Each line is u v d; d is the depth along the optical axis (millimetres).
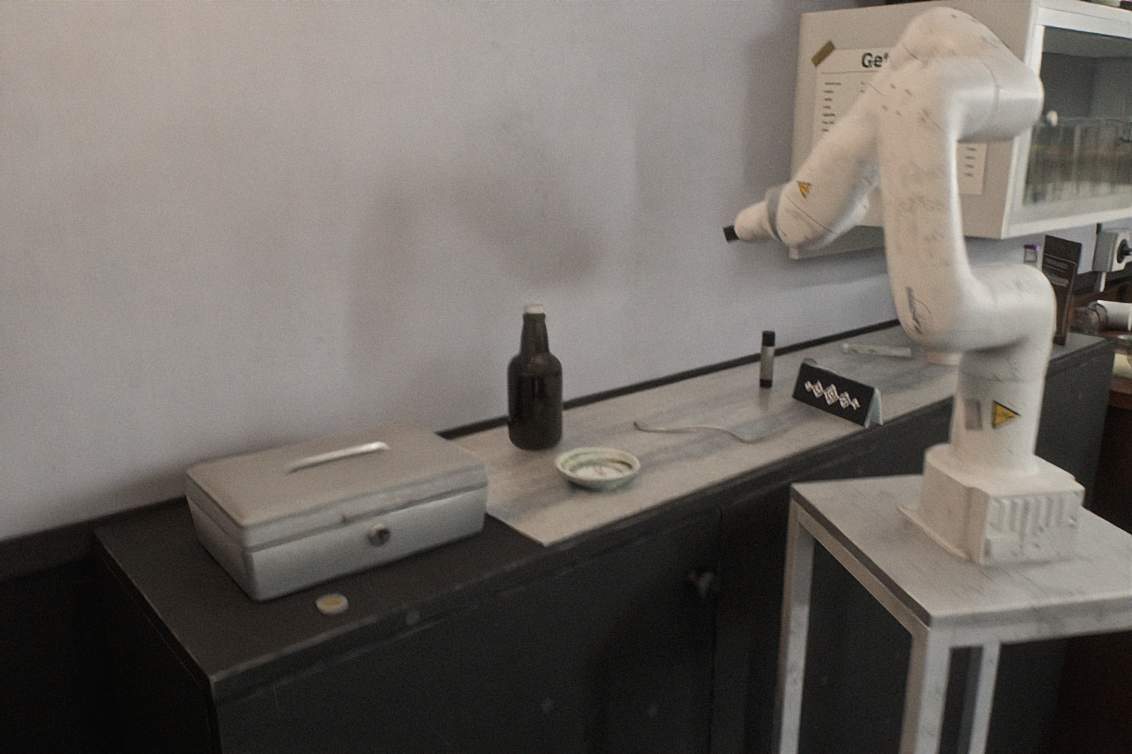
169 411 973
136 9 874
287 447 934
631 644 1000
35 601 926
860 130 977
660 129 1349
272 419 1051
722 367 1547
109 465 945
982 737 1230
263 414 1043
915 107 826
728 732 1162
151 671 838
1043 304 879
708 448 1165
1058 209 1411
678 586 1033
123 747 1017
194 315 970
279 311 1029
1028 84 868
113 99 877
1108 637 1919
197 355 980
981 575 878
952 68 829
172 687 786
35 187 851
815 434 1217
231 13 930
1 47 811
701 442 1187
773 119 1509
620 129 1299
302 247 1031
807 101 1515
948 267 825
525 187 1213
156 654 810
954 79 824
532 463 1114
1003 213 1302
